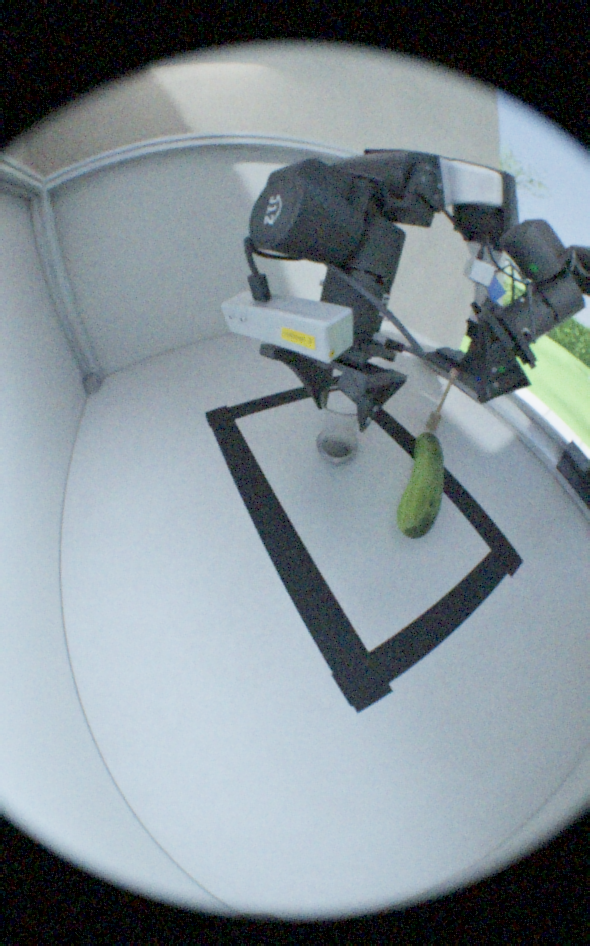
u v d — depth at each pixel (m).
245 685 0.171
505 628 0.181
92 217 0.213
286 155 0.254
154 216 0.290
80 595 0.206
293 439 0.350
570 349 5.568
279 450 0.337
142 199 0.241
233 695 0.164
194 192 0.280
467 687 0.152
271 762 0.123
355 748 0.130
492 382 0.236
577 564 0.206
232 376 0.462
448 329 1.147
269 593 0.225
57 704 0.100
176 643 0.190
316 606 0.217
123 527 0.263
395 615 0.207
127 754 0.106
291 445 0.342
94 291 0.354
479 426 0.380
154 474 0.313
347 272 0.149
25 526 0.182
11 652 0.088
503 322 0.188
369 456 0.330
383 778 0.105
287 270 0.539
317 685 0.171
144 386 0.462
